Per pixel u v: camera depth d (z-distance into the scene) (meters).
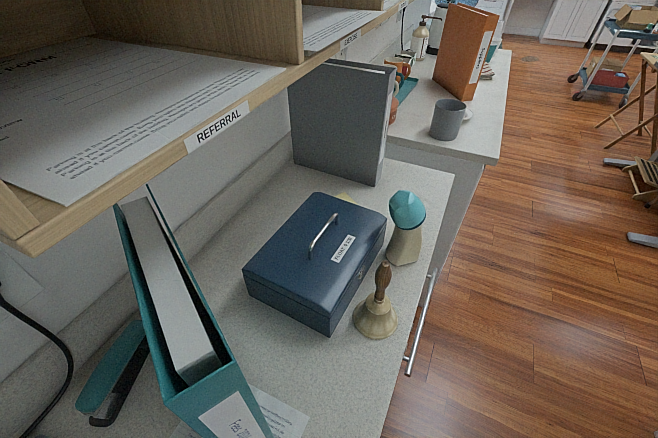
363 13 0.440
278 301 0.549
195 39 0.334
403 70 1.458
